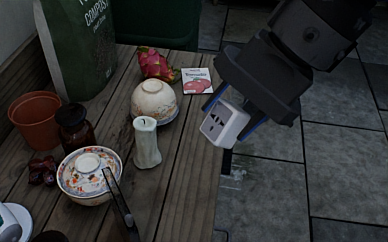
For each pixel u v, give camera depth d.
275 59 0.358
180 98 0.873
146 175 0.693
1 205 0.543
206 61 0.999
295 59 0.354
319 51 0.327
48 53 0.759
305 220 1.586
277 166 1.819
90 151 0.626
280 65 0.360
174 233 0.602
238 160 1.838
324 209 1.632
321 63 0.339
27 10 0.796
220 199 1.655
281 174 1.781
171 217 0.625
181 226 0.612
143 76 0.935
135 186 0.672
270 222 1.573
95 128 0.784
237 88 0.386
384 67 2.562
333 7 0.303
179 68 0.969
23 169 0.690
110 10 0.844
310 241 1.515
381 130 2.055
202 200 0.654
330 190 1.715
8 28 0.737
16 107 0.706
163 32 1.146
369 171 1.814
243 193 1.686
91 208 0.631
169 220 0.620
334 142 1.963
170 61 0.993
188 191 0.668
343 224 1.576
